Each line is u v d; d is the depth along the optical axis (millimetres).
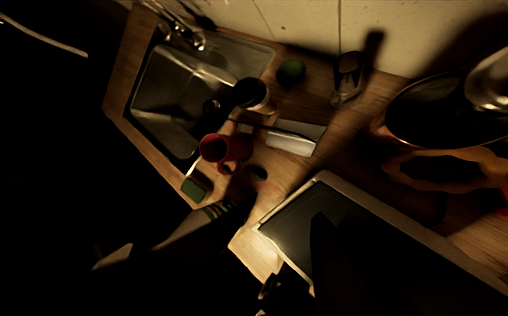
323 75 295
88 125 1761
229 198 422
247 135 384
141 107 685
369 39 201
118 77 698
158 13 342
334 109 289
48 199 2146
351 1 164
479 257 213
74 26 1193
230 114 401
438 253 138
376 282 52
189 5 374
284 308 211
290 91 327
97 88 1561
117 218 2823
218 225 58
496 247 205
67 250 2142
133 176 2524
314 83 303
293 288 239
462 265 134
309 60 305
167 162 551
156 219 2255
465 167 215
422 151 185
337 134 288
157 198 2214
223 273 1665
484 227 209
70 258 2086
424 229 199
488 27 128
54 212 2369
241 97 264
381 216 158
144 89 638
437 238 187
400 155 203
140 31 592
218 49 411
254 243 390
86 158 1514
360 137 232
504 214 189
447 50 164
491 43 139
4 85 1201
